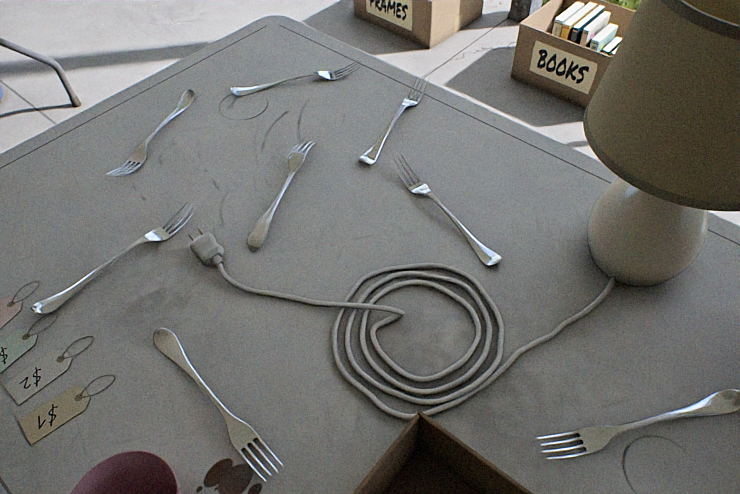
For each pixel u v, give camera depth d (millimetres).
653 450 513
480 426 531
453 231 686
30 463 517
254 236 672
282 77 901
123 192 741
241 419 539
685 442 517
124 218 711
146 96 876
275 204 708
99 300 631
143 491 466
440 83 2148
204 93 878
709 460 507
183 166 771
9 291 642
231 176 756
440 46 2314
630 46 458
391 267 646
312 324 606
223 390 559
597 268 646
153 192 740
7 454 523
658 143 452
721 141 426
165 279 648
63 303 625
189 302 627
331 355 581
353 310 610
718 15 519
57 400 554
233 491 497
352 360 571
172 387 562
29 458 520
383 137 792
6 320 615
